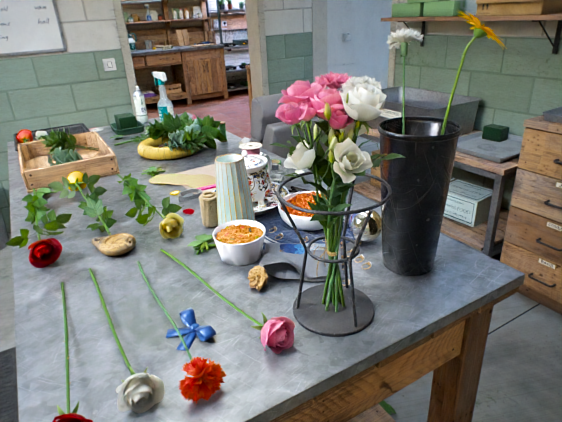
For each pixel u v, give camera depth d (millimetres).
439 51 2829
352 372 684
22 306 862
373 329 748
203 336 750
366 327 754
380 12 4242
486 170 2142
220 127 1845
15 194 1428
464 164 2253
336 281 762
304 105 595
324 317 772
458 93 2785
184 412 613
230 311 814
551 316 2080
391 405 1669
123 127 2069
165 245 1059
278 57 3849
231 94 8065
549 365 1807
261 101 2623
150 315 815
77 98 3146
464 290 835
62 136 1736
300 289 783
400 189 805
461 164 2268
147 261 995
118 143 1911
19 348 751
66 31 2973
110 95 3252
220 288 883
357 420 1366
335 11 3984
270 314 800
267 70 3826
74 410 583
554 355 1855
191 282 908
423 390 1725
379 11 4232
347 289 846
